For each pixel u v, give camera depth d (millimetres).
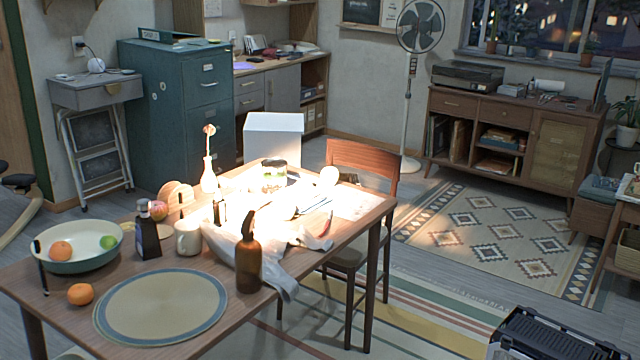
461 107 3772
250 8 4385
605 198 3044
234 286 1482
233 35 4290
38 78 3085
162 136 3461
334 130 4975
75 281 1475
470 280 2884
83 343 1254
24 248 3006
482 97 3651
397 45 4356
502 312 2630
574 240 3330
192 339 1278
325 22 4677
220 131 3599
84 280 1481
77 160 3371
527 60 3789
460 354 2343
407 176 4185
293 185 2123
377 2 4329
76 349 2279
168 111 3346
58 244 1533
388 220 2444
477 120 3735
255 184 2105
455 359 2313
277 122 3494
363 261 2273
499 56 3891
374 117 4696
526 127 3557
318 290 2739
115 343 1254
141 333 1278
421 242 3233
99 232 1644
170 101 3305
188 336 1275
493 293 2782
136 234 1592
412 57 3994
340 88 4805
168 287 1451
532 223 3520
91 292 1378
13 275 1490
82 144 3357
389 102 4564
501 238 3317
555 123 3433
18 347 2282
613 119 3621
